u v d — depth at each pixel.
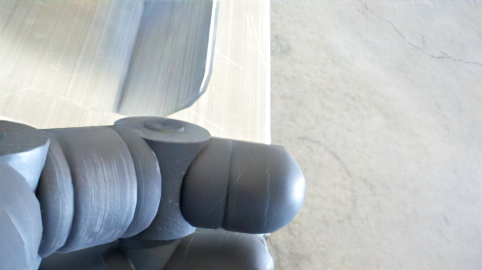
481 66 2.624
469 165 2.024
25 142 0.060
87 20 0.534
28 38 0.484
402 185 1.742
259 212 0.076
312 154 1.610
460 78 2.427
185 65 0.318
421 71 2.277
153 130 0.077
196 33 0.323
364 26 2.258
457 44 2.635
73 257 0.078
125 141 0.071
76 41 0.510
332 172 1.607
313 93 1.795
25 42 0.479
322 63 1.930
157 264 0.084
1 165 0.053
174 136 0.076
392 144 1.851
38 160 0.059
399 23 2.446
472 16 2.964
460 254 1.683
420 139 1.959
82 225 0.064
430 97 2.183
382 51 2.208
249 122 0.263
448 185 1.875
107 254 0.081
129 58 0.529
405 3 2.612
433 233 1.677
